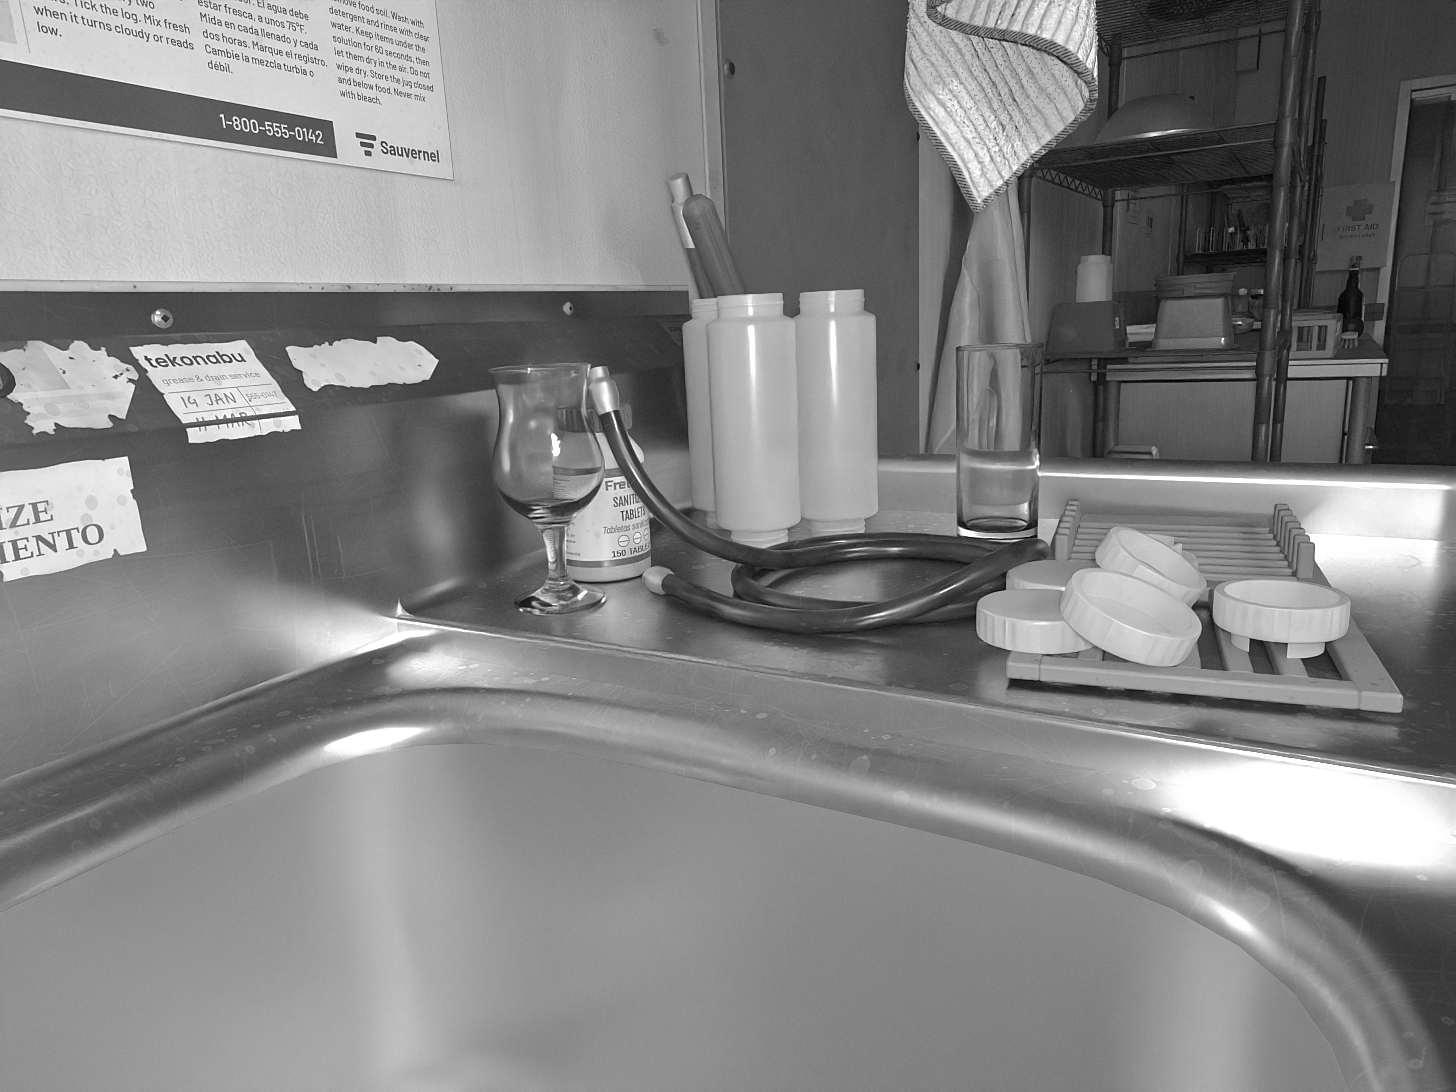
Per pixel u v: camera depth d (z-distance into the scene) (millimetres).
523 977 587
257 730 539
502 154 785
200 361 564
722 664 538
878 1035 479
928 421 1701
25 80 500
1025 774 443
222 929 507
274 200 620
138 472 510
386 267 696
